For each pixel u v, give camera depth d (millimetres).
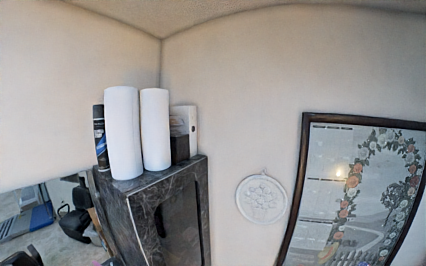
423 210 220
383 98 323
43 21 200
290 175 533
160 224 519
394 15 230
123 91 365
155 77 769
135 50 618
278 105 529
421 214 223
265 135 566
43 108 265
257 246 629
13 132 173
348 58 377
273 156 559
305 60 459
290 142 522
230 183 661
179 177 507
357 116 372
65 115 349
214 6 506
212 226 745
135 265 424
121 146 377
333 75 417
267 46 518
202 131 701
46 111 277
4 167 144
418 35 191
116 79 549
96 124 403
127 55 581
